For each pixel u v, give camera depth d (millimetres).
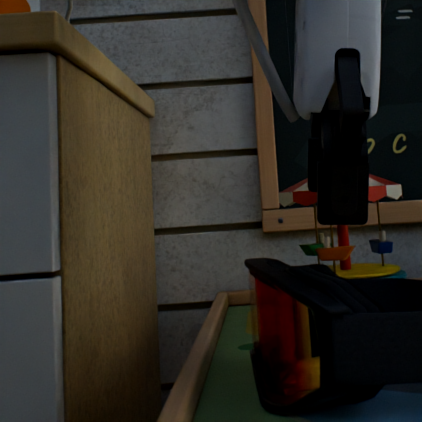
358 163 411
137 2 947
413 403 423
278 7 936
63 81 514
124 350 665
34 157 478
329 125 412
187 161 915
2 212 472
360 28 398
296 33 439
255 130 921
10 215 472
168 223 903
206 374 531
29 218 472
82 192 548
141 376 742
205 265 895
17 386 456
